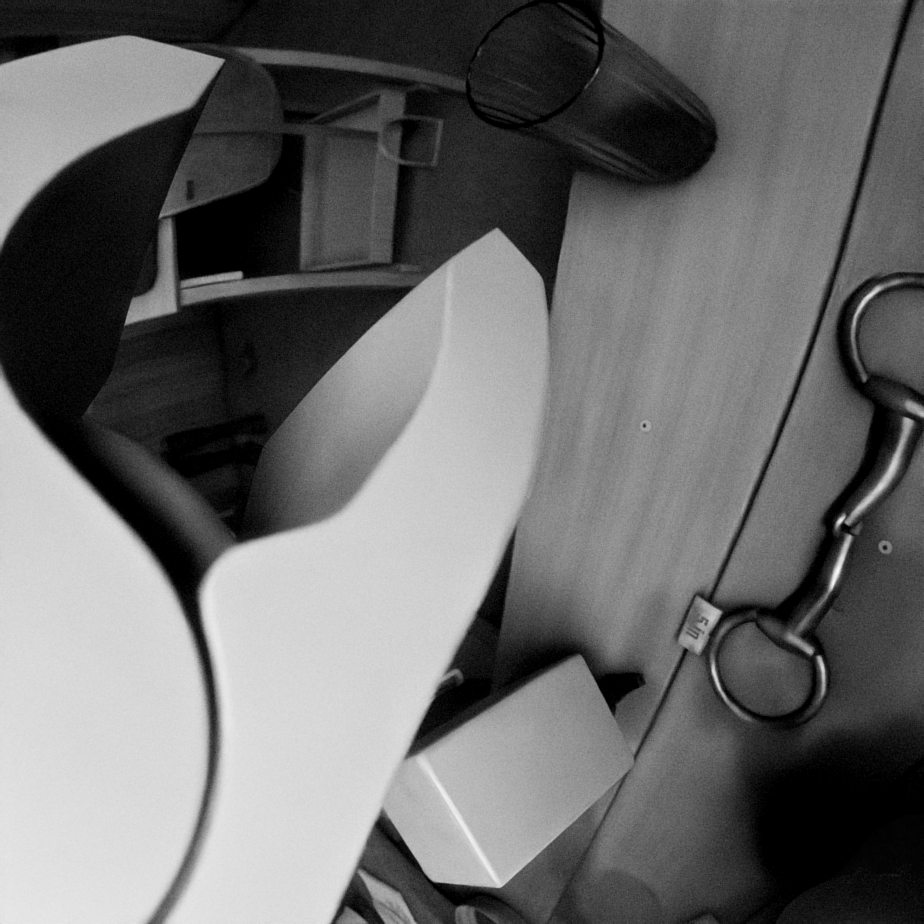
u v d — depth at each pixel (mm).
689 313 158
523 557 338
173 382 1687
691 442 207
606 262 160
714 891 387
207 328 1571
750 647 256
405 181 699
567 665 274
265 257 1158
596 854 481
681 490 229
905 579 171
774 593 227
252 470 2208
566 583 326
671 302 159
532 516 310
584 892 534
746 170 81
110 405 1553
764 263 117
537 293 51
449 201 710
